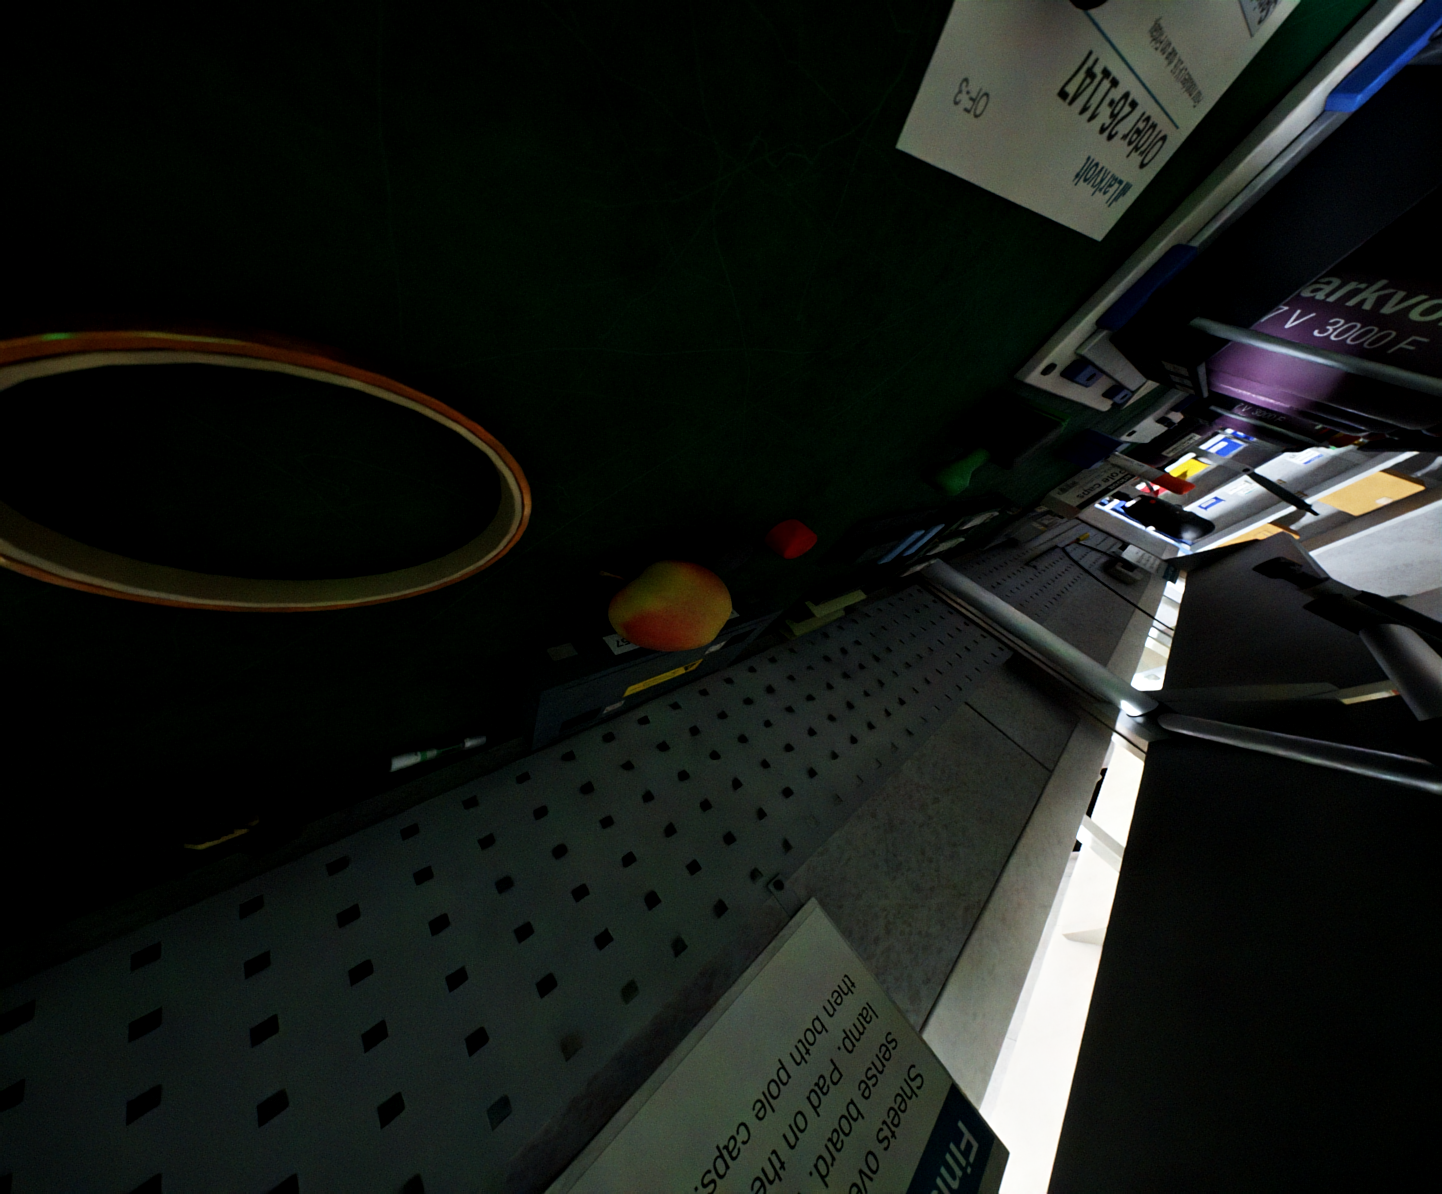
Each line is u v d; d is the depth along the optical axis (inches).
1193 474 110.28
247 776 6.97
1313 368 7.42
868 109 3.30
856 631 24.09
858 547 12.97
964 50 3.28
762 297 4.25
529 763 13.31
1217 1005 10.58
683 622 6.61
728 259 3.74
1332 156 6.38
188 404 2.72
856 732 18.27
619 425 4.71
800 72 2.89
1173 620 129.36
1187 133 5.43
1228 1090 9.08
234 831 7.71
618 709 12.84
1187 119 5.21
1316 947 10.54
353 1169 7.29
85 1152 6.74
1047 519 46.97
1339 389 7.41
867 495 10.94
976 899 15.72
